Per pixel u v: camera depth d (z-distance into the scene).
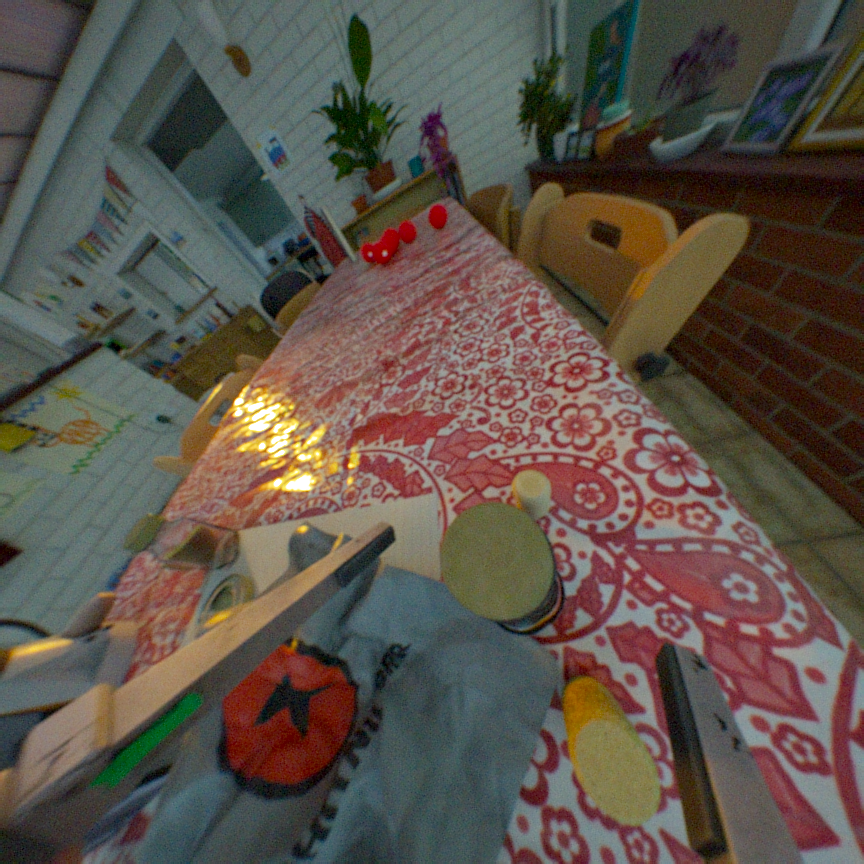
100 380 1.092
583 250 0.389
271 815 0.090
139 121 1.415
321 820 0.084
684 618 0.093
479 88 1.329
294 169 1.586
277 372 0.571
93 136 1.362
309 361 0.507
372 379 0.335
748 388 0.659
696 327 0.774
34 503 0.835
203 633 0.127
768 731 0.069
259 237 4.812
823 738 0.063
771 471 0.603
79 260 1.901
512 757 0.089
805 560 0.491
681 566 0.101
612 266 0.327
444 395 0.251
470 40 1.188
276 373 0.570
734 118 0.577
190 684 0.050
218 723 0.117
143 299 2.203
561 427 0.174
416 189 1.714
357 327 0.499
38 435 0.881
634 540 0.117
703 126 0.638
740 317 0.626
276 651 0.116
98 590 0.923
